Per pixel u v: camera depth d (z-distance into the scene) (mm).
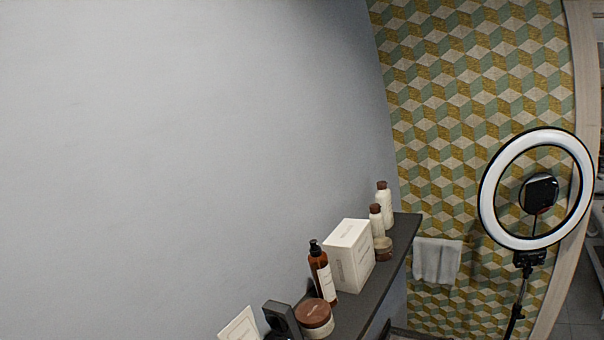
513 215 888
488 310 1090
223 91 415
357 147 812
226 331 337
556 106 657
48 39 195
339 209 723
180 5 334
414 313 1395
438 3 768
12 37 157
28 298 182
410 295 1364
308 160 607
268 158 504
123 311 278
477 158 911
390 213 781
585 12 455
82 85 239
